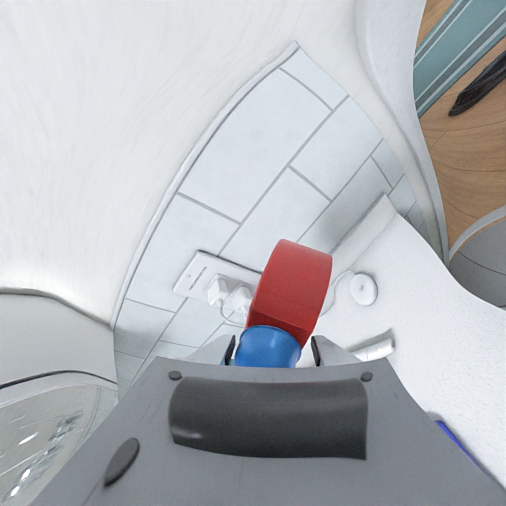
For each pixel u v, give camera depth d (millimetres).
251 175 279
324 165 296
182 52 154
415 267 332
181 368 93
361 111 248
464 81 996
